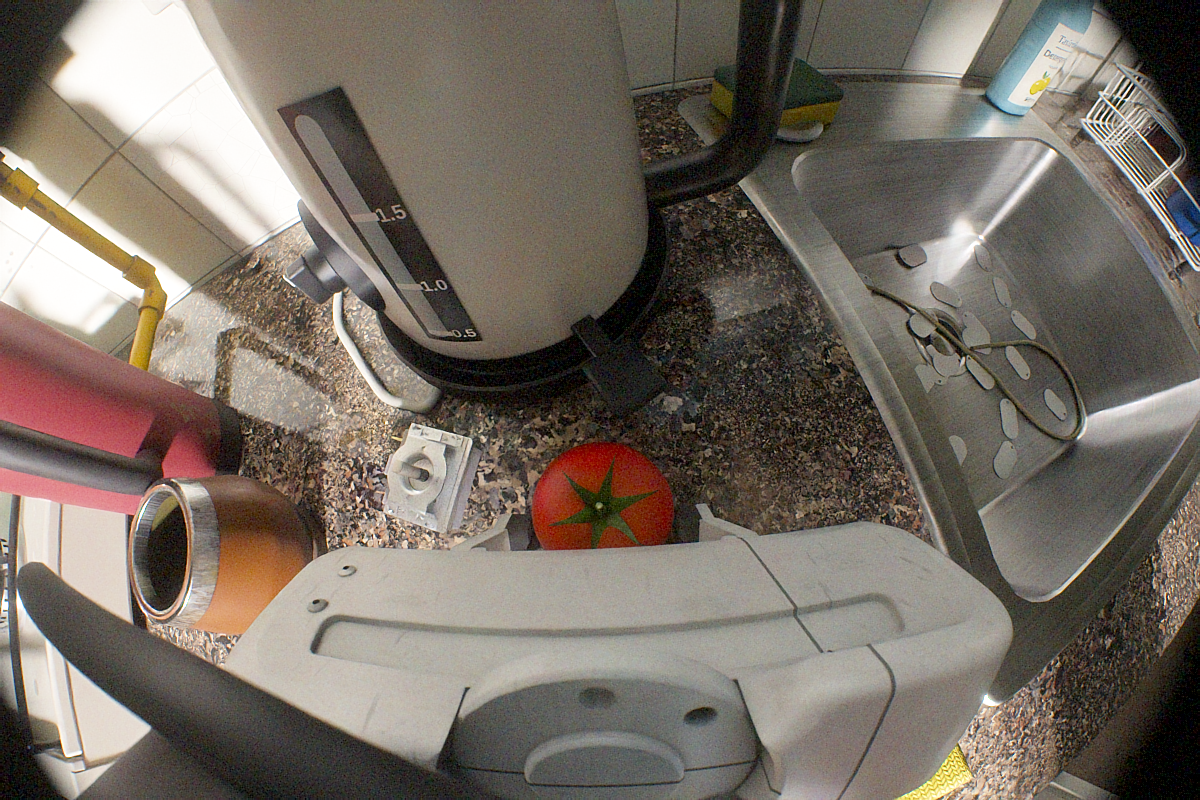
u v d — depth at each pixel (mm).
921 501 169
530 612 90
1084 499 195
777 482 184
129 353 282
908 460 175
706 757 60
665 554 112
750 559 104
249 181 238
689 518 152
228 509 134
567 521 144
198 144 187
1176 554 118
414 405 210
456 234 113
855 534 108
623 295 187
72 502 113
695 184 167
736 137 146
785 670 58
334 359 234
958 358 356
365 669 69
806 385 197
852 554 98
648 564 108
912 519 169
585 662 58
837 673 50
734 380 202
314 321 247
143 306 214
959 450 327
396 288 137
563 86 89
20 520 147
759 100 123
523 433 205
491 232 116
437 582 103
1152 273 186
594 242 144
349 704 59
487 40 68
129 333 289
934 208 344
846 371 196
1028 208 317
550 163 105
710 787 62
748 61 110
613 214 142
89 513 167
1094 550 140
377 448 211
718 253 227
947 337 363
